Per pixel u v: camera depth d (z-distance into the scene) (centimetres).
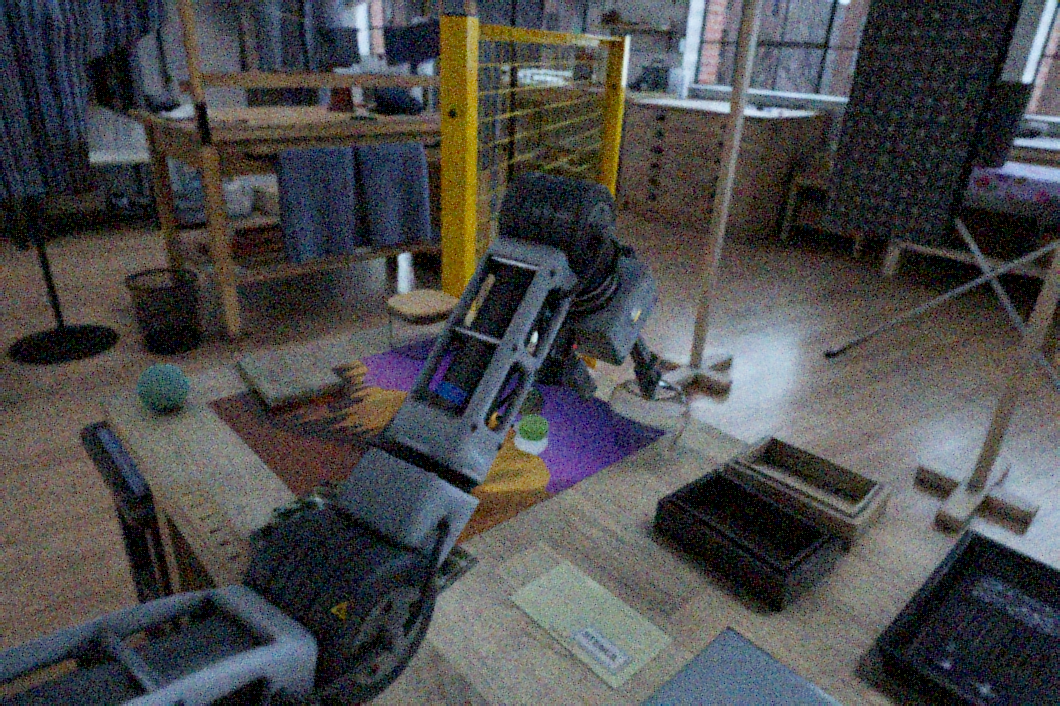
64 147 251.4
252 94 477.2
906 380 289.0
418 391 47.9
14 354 267.0
